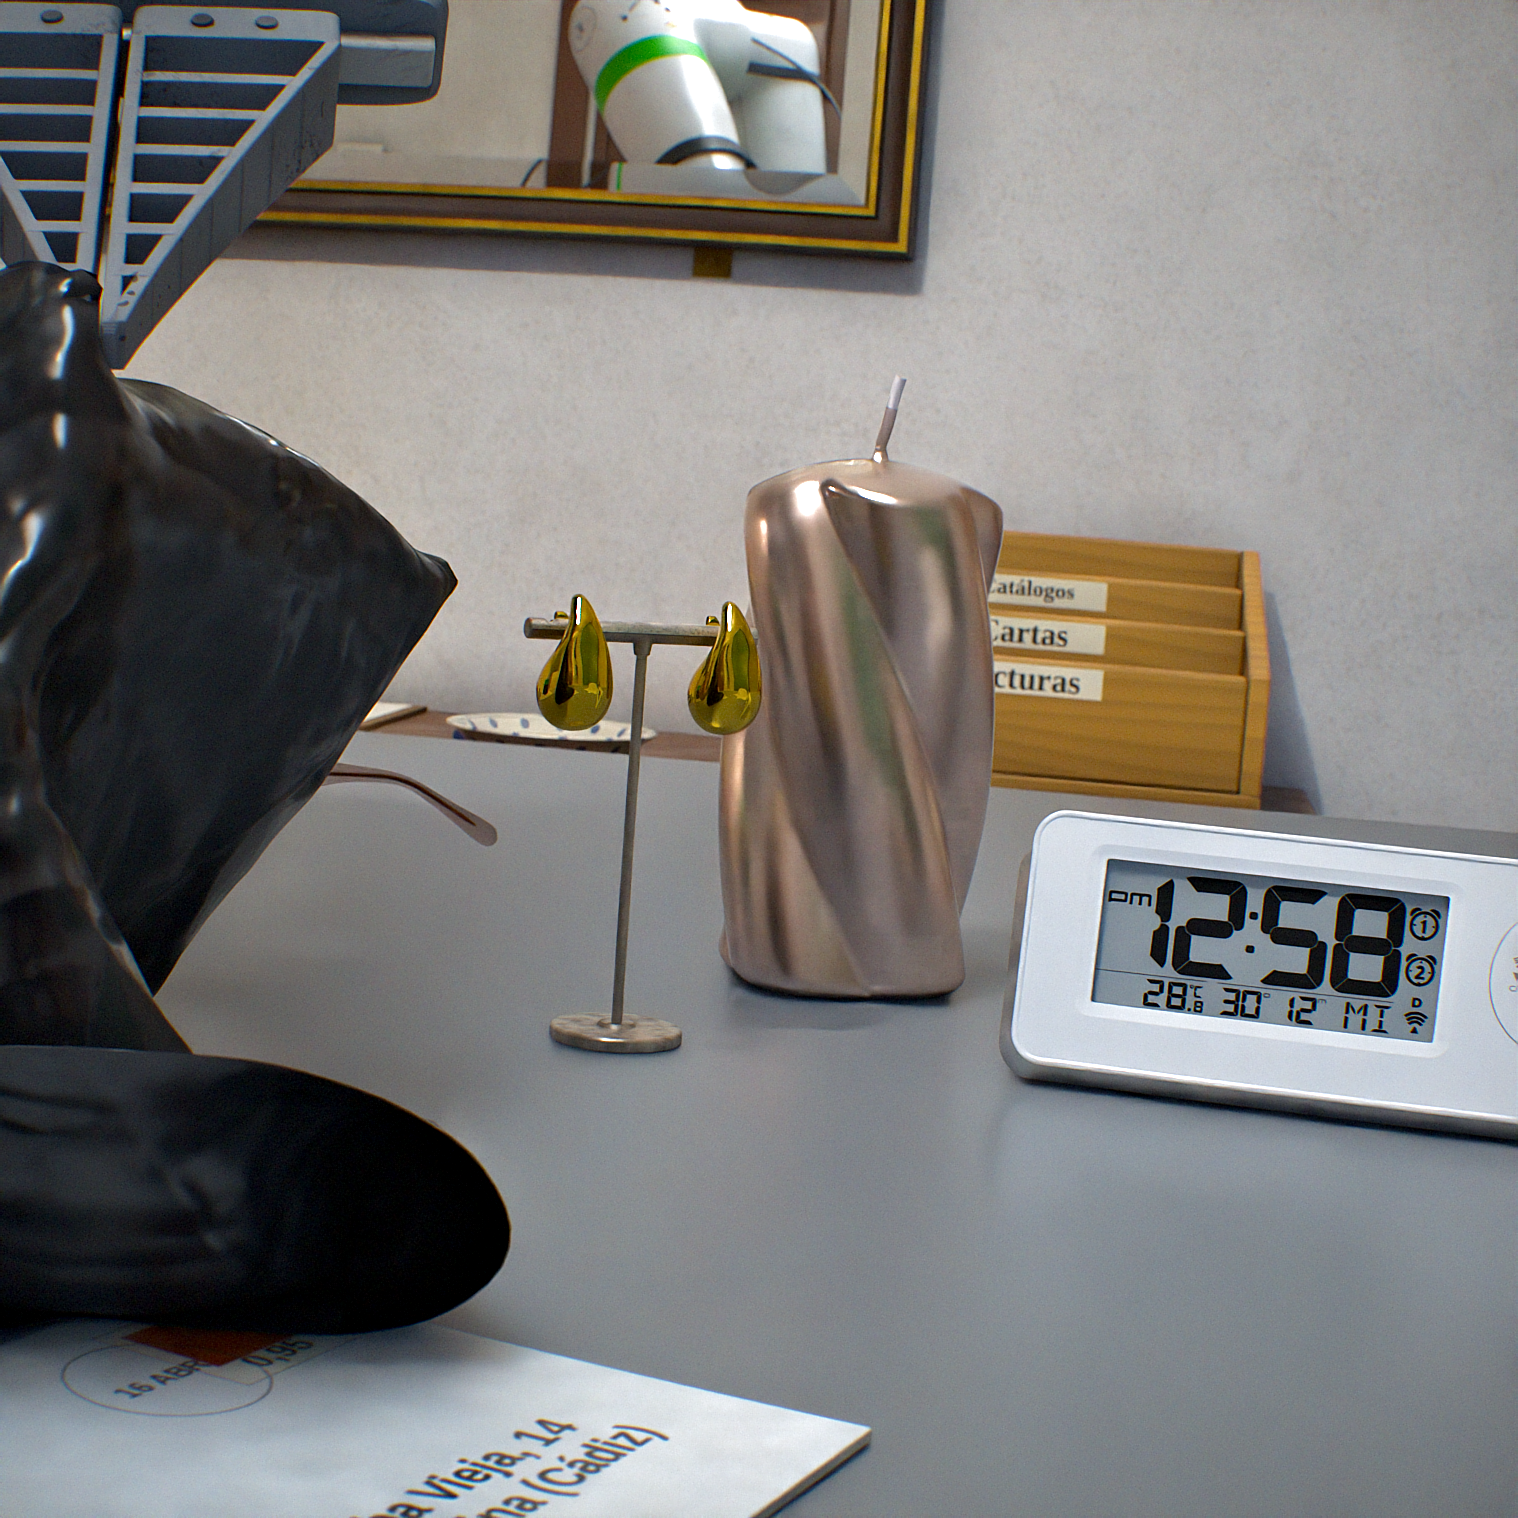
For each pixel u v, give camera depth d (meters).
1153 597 1.496
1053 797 1.158
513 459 1.639
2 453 0.410
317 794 0.979
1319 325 1.560
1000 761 1.415
